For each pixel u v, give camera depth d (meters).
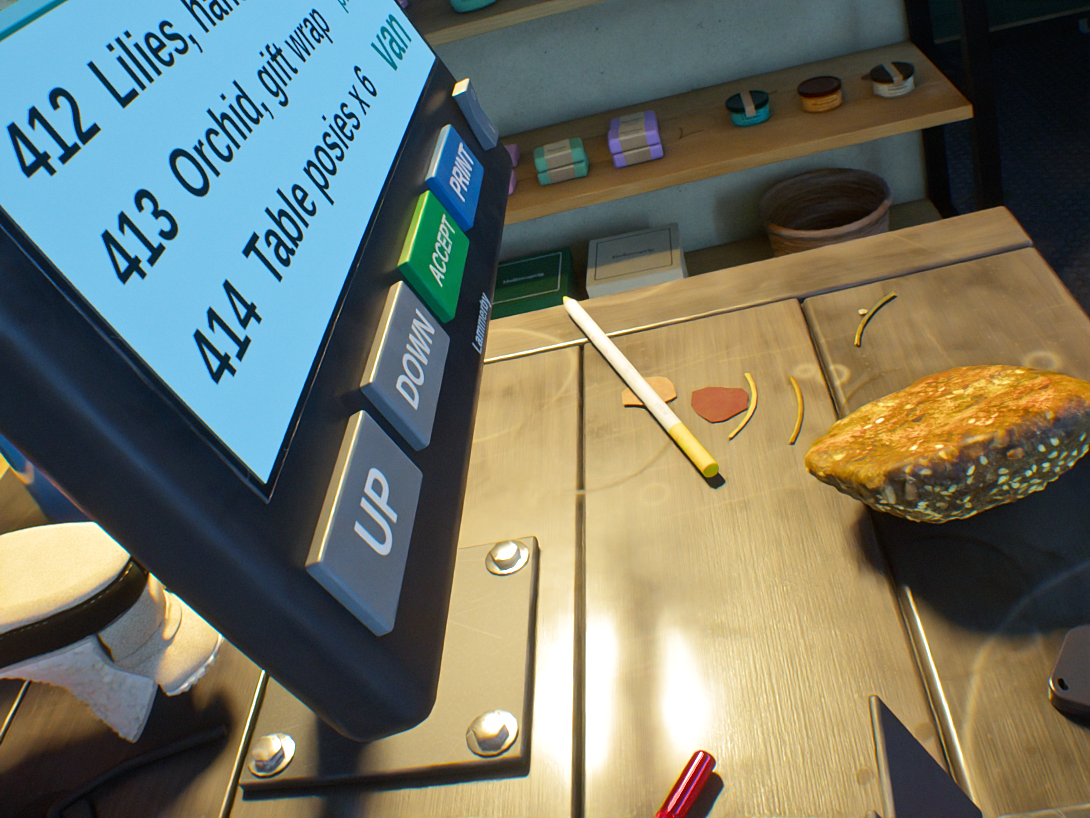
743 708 0.354
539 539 0.464
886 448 0.386
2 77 0.181
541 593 0.434
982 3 1.523
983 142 1.639
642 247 1.967
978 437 0.351
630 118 1.886
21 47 0.190
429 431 0.256
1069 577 0.357
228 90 0.257
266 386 0.210
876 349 0.513
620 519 0.460
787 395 0.502
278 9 0.308
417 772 0.362
